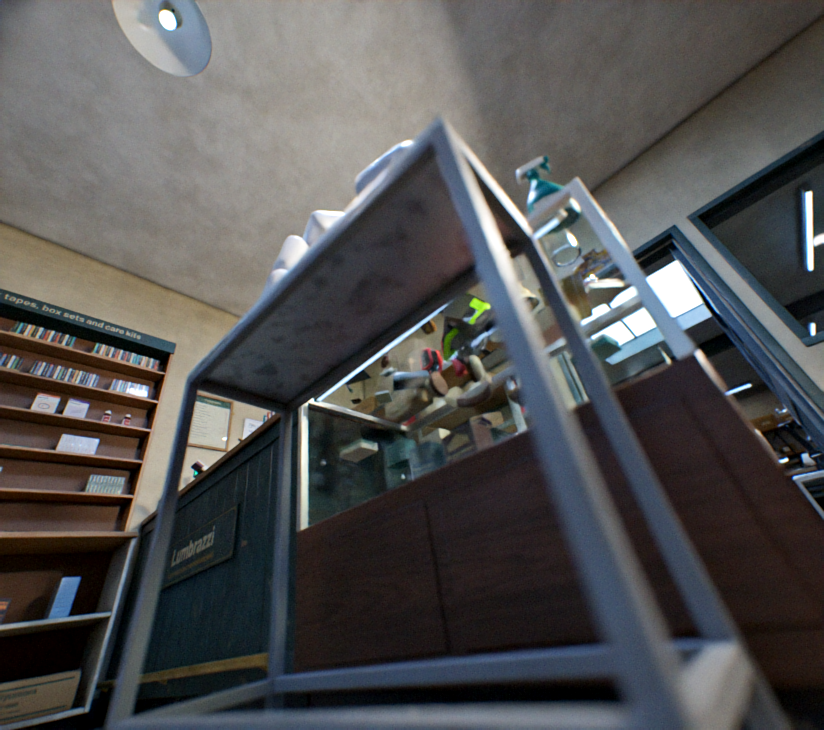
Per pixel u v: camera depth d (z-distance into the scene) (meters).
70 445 2.265
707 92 2.660
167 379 2.978
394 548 0.872
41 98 2.172
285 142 2.517
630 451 0.492
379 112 2.450
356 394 4.473
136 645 0.664
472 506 0.762
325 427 1.482
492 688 0.670
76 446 2.282
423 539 0.822
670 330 0.610
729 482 0.500
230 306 3.652
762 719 0.353
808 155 2.267
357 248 0.720
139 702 1.718
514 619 0.637
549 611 0.603
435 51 2.230
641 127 2.785
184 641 1.516
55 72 2.090
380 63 2.238
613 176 3.066
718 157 2.547
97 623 1.994
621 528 0.569
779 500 0.468
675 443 0.554
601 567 0.237
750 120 2.486
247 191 2.752
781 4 2.319
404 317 0.904
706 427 0.539
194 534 1.769
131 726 0.564
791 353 1.990
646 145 2.905
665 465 0.554
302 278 0.729
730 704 0.264
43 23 1.936
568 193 0.846
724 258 2.329
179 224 2.886
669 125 2.806
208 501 1.802
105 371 2.687
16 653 1.859
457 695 0.710
